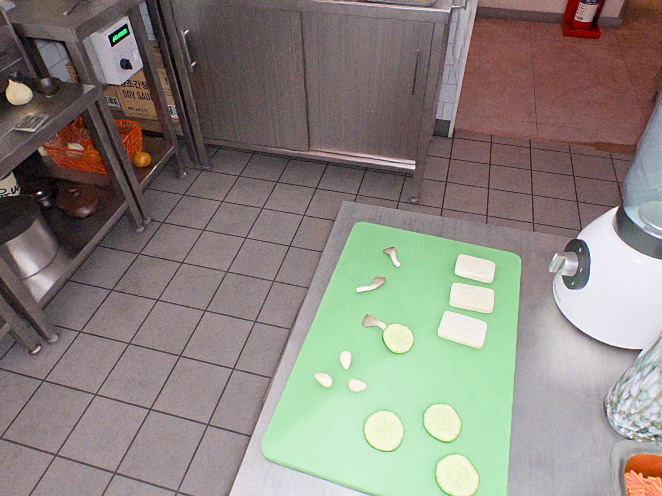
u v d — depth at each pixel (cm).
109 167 181.9
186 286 185.8
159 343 167.7
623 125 263.3
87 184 187.9
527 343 66.5
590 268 61.9
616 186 226.0
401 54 175.3
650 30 354.4
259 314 176.0
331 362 63.1
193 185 230.2
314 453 54.8
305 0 165.1
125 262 195.1
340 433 56.4
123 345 167.2
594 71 309.0
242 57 190.6
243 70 194.6
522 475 54.2
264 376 158.2
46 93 154.3
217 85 202.9
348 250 77.4
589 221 209.2
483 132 259.8
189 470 137.4
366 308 69.2
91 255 198.1
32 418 148.9
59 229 181.7
